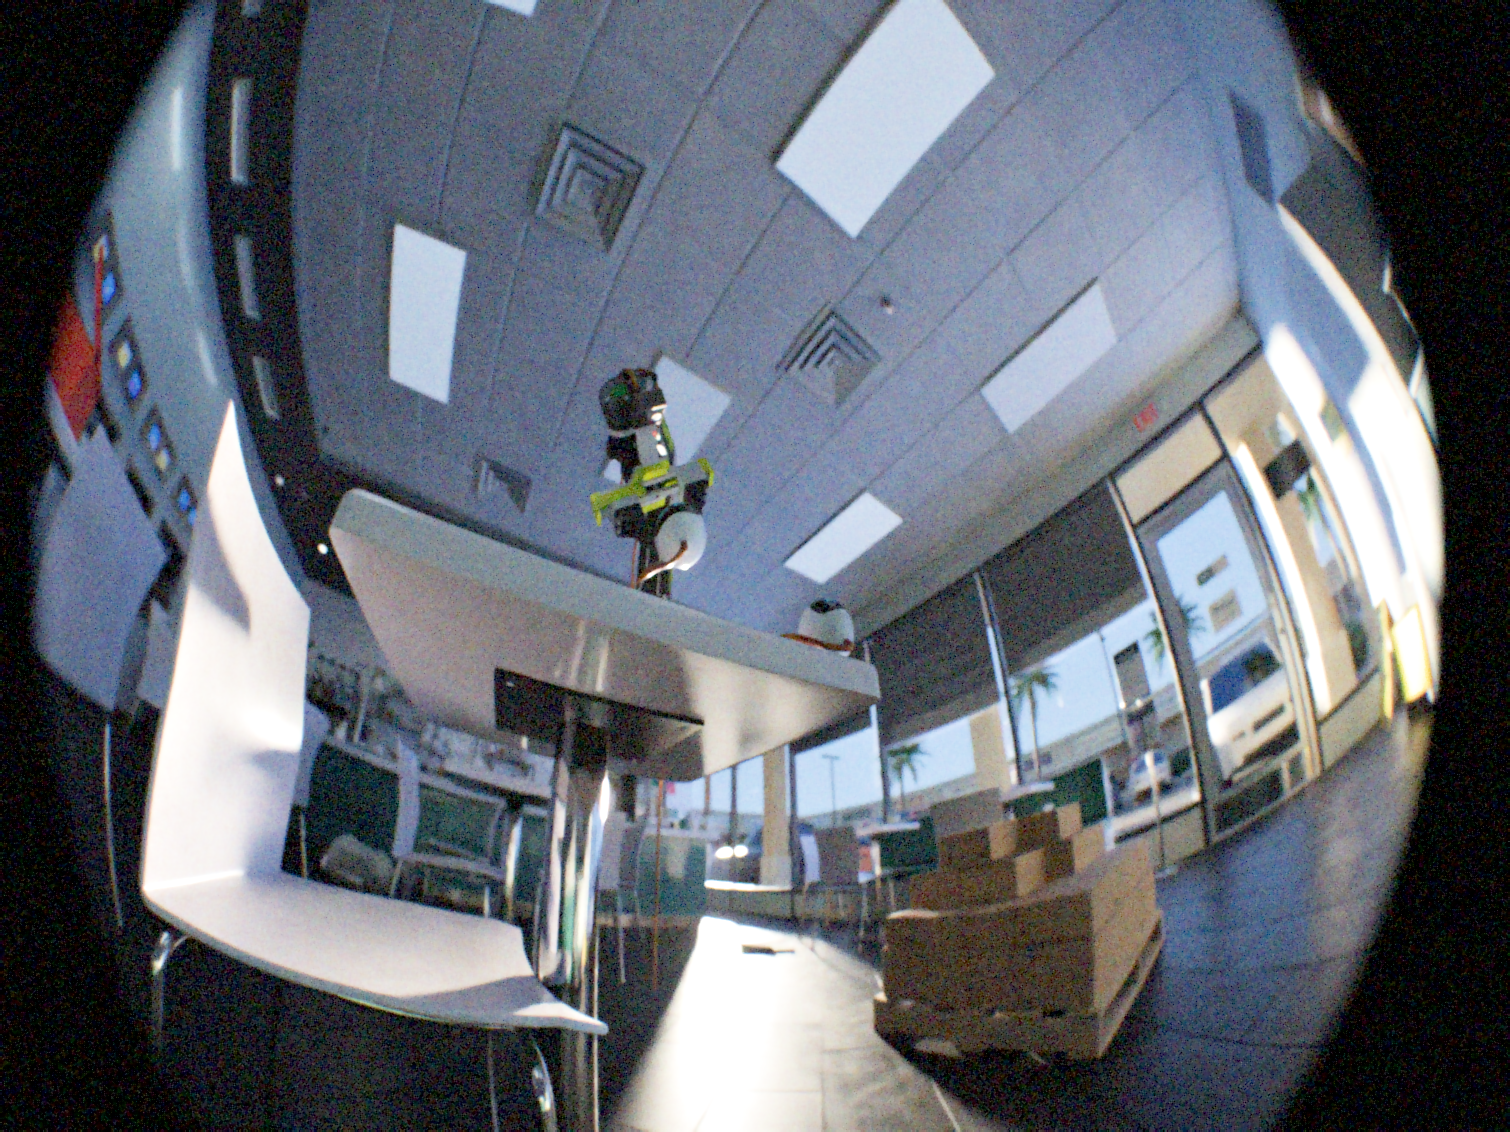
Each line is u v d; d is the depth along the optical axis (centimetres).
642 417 54.2
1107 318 208.2
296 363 212.8
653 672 40.3
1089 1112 32.2
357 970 18.4
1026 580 336.2
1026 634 324.8
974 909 105.5
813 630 48.7
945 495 363.2
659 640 35.2
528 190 179.4
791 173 181.1
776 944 293.5
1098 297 199.2
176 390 112.8
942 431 308.7
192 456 153.9
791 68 142.1
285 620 39.0
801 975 204.9
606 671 40.5
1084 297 202.6
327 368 232.5
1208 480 191.0
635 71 141.5
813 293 234.6
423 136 139.9
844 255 215.2
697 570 457.7
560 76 137.5
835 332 252.6
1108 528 271.8
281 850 32.1
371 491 337.0
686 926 393.1
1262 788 111.7
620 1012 137.4
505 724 57.2
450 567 27.8
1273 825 79.3
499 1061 74.8
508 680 42.3
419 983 21.9
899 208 190.7
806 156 173.8
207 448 175.6
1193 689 184.6
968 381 271.8
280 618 37.4
